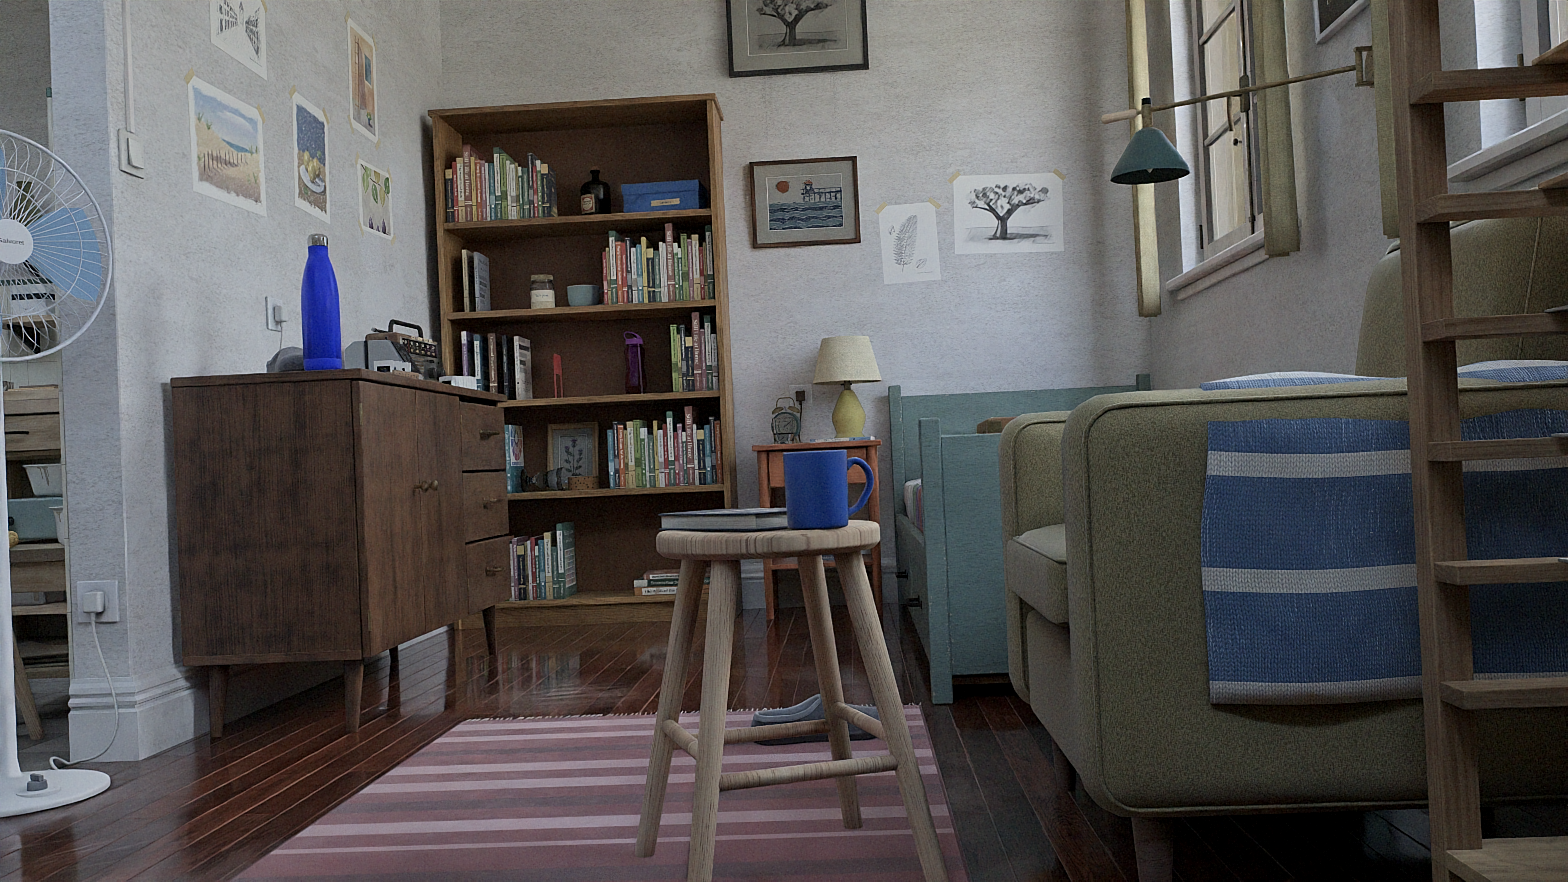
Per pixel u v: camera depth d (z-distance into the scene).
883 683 1.634
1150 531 1.405
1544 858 1.227
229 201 3.186
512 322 4.857
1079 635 1.442
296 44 3.633
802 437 4.905
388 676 3.612
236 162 3.232
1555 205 1.216
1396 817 1.853
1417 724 1.387
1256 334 3.608
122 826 2.125
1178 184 4.358
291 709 3.159
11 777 2.339
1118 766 1.413
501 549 3.879
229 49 3.223
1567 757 1.383
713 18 4.937
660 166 4.910
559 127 4.891
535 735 2.678
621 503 4.903
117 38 2.722
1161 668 1.405
